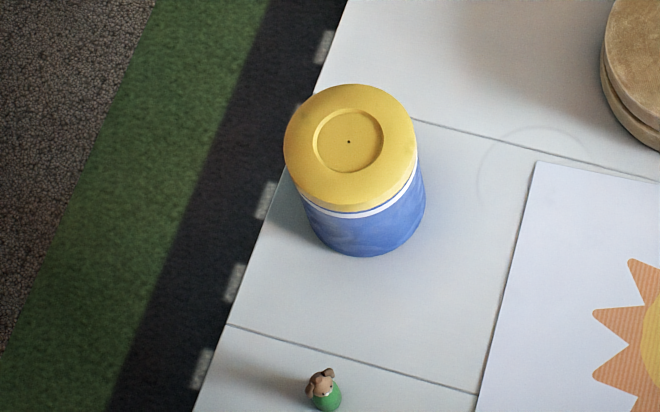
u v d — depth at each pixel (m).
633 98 1.187
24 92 1.856
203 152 1.802
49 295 1.741
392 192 1.122
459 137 1.240
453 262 1.196
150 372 1.694
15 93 1.856
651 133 1.202
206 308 1.721
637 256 1.187
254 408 1.157
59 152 1.820
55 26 1.892
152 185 1.789
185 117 1.823
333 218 1.141
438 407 1.149
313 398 1.137
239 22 1.872
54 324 1.725
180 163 1.798
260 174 1.786
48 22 1.895
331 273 1.198
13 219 1.787
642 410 1.137
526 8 1.286
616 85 1.201
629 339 1.160
